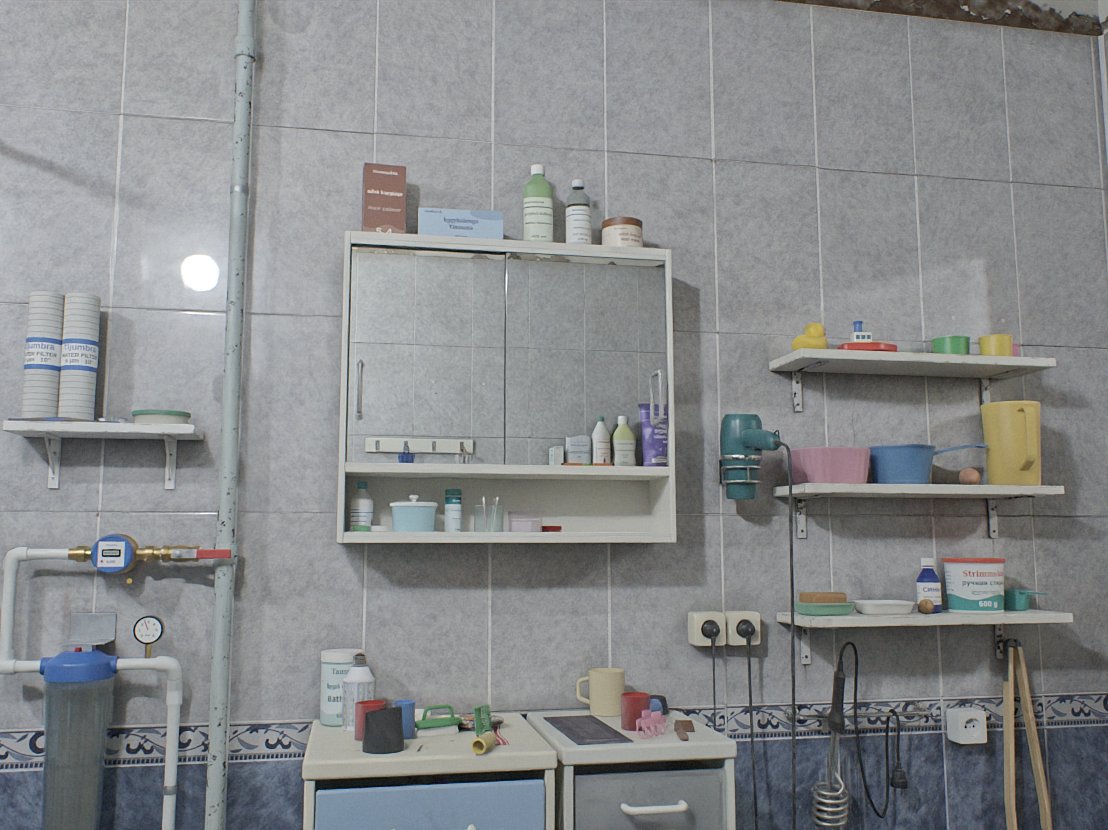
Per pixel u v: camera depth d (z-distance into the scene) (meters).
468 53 2.178
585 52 2.231
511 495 2.068
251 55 2.016
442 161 2.135
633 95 2.241
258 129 2.067
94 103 2.009
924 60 2.401
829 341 2.259
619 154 2.217
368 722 1.618
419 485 2.034
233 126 2.058
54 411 1.855
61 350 1.879
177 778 1.884
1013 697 2.199
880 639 2.193
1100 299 2.413
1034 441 2.106
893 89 2.374
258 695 1.930
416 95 2.143
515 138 2.174
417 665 1.994
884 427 2.259
